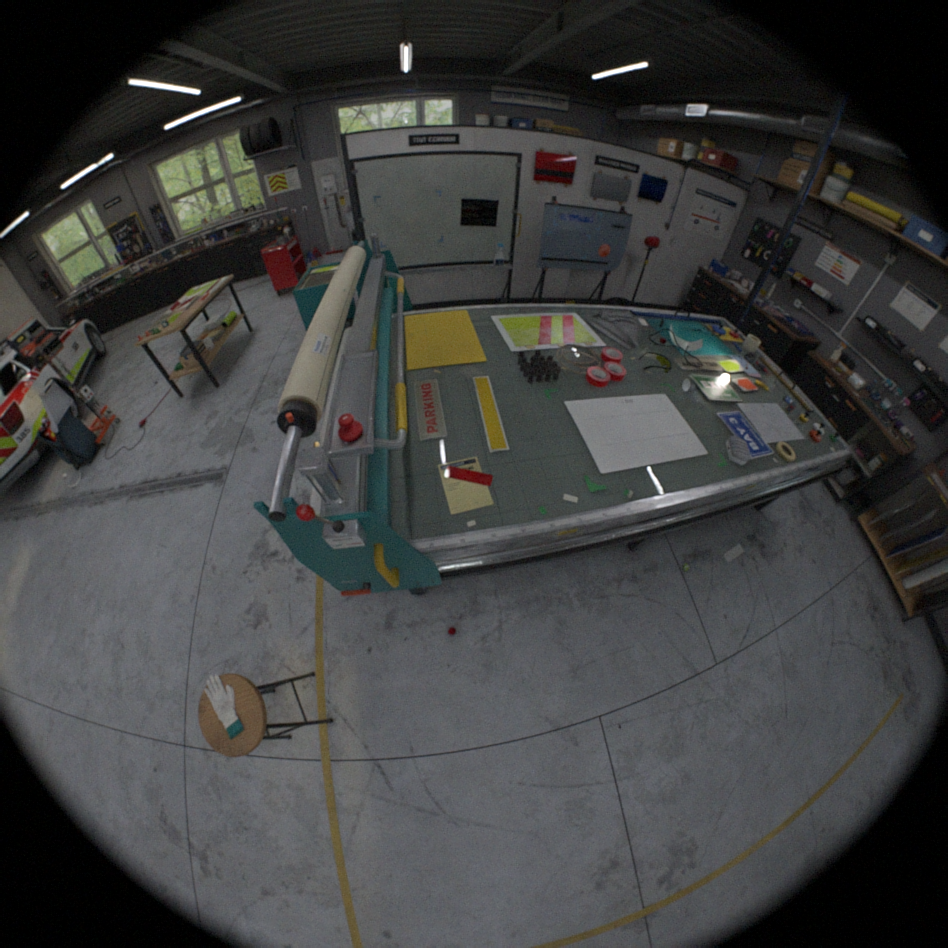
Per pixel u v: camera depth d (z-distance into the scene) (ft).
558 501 3.475
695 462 3.853
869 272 4.901
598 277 11.744
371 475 2.862
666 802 3.207
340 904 2.175
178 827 2.368
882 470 5.091
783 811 2.558
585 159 7.661
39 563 4.741
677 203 8.904
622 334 5.683
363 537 1.900
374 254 4.884
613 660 4.837
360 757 3.815
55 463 7.128
